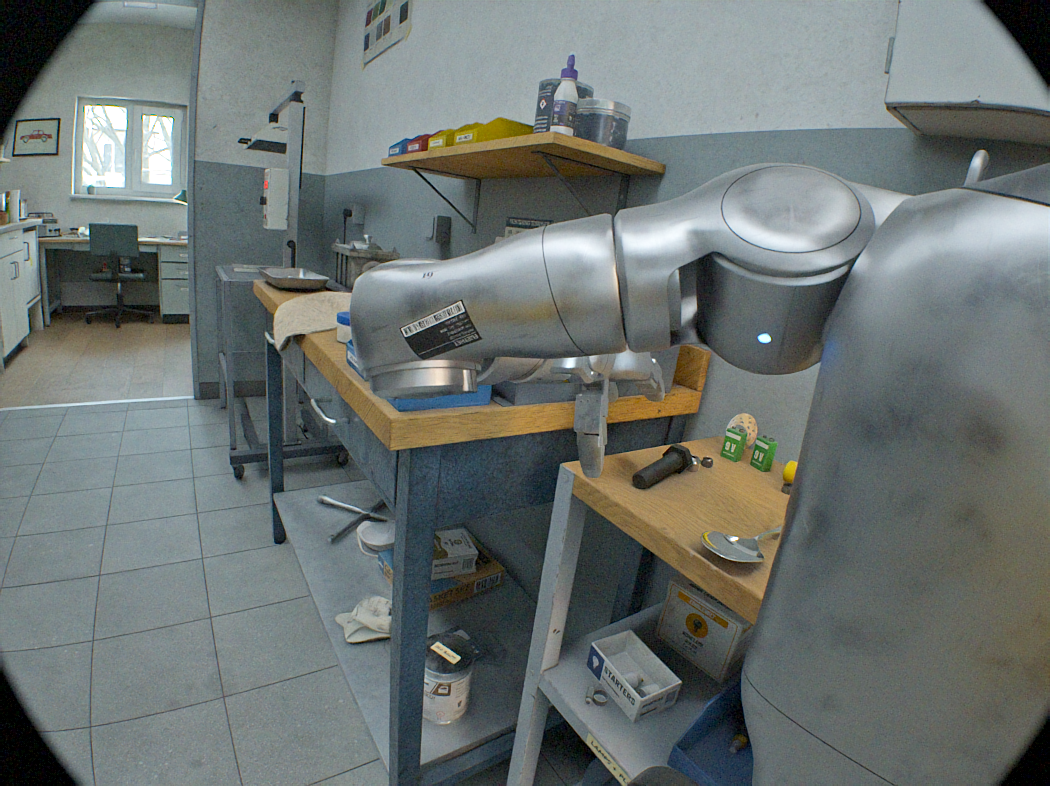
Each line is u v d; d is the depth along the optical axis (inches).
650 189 37.37
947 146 21.92
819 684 7.33
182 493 74.82
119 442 86.45
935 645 6.05
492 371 12.62
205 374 110.57
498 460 26.96
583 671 29.11
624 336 9.30
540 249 8.89
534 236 9.09
